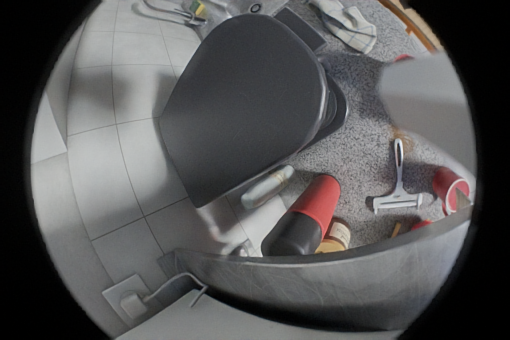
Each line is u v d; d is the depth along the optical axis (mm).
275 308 122
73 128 170
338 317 80
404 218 309
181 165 246
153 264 218
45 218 95
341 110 333
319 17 291
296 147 132
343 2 240
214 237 332
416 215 283
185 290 230
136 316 127
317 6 257
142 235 227
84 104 194
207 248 310
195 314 148
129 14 311
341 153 397
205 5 510
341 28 268
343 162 399
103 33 230
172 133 241
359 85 317
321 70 103
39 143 88
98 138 213
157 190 282
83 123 190
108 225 187
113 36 259
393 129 294
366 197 377
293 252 206
